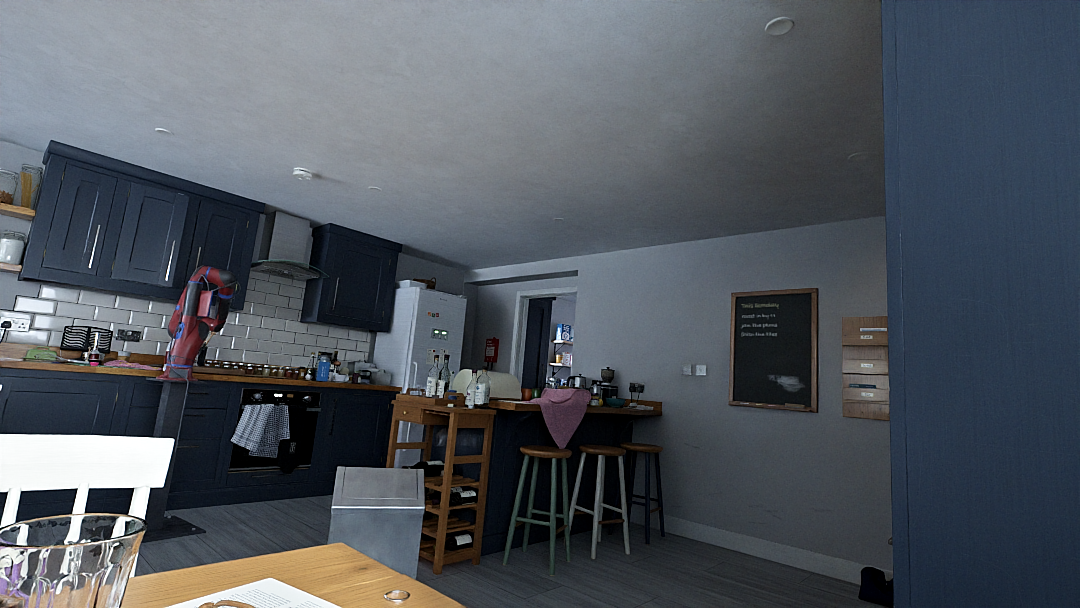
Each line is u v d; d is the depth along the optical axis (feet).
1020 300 2.601
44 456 2.390
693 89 7.332
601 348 15.674
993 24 2.871
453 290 20.241
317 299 15.318
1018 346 2.577
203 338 10.748
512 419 10.888
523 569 9.694
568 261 17.151
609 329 15.601
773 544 11.610
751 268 13.069
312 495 13.831
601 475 11.119
